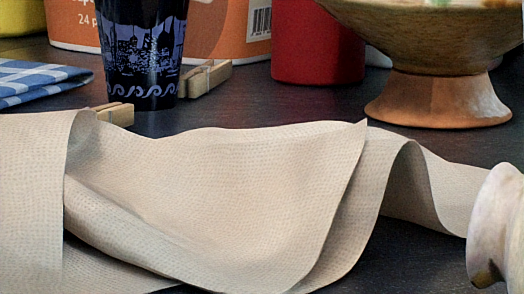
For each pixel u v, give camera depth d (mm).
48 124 474
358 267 445
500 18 616
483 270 370
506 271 358
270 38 846
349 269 434
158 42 678
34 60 843
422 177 461
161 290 421
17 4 923
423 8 610
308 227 442
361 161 455
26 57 854
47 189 449
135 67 680
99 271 433
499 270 368
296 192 461
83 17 865
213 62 787
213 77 750
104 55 689
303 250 435
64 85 732
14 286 412
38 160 457
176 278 416
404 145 460
